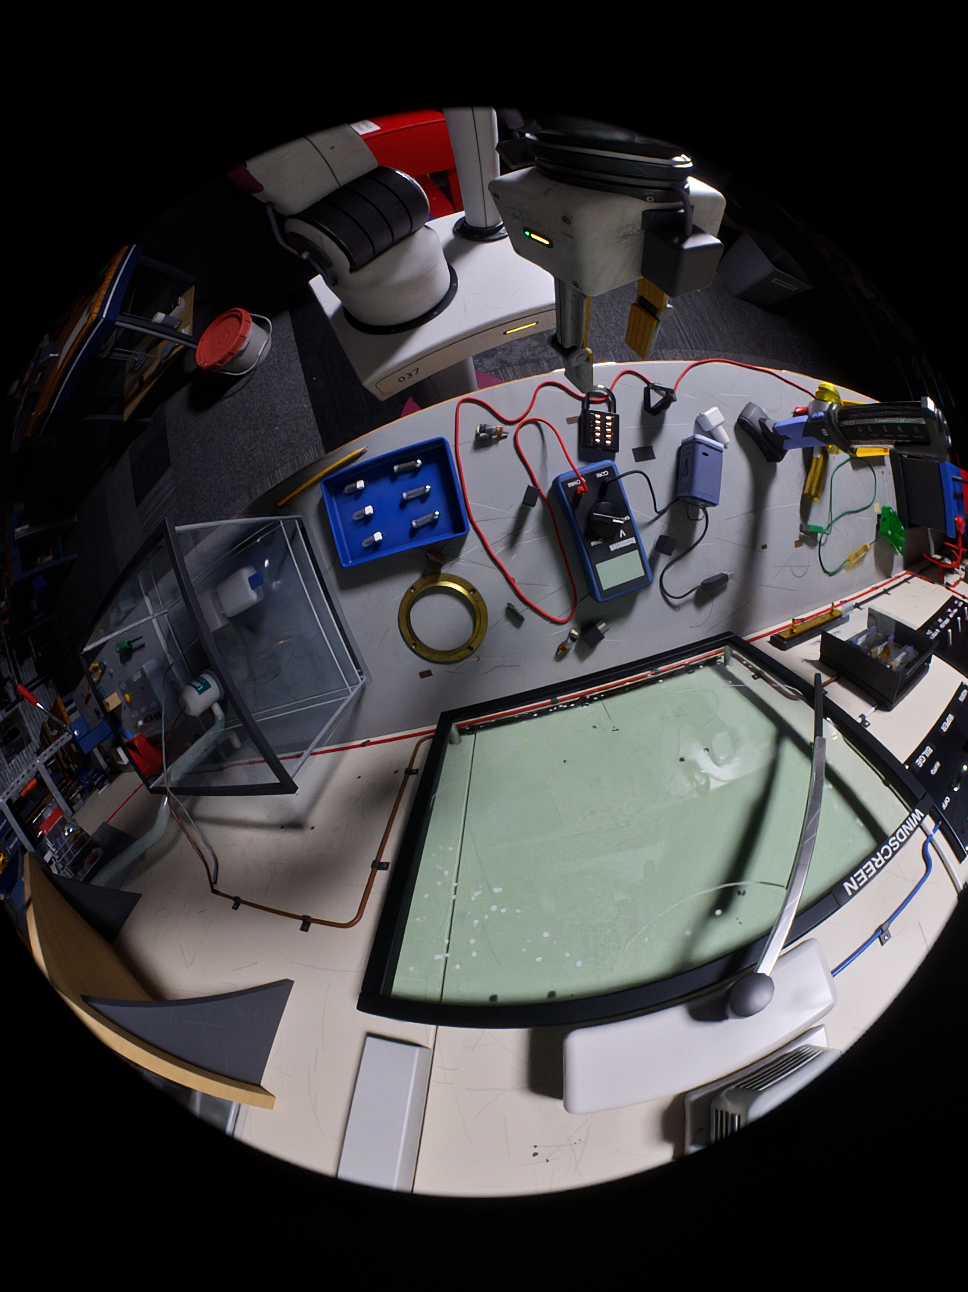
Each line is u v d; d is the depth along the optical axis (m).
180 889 0.254
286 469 1.143
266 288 0.716
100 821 0.448
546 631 0.456
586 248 0.053
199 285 0.474
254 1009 0.104
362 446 0.374
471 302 0.267
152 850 0.335
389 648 0.481
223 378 0.935
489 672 0.485
